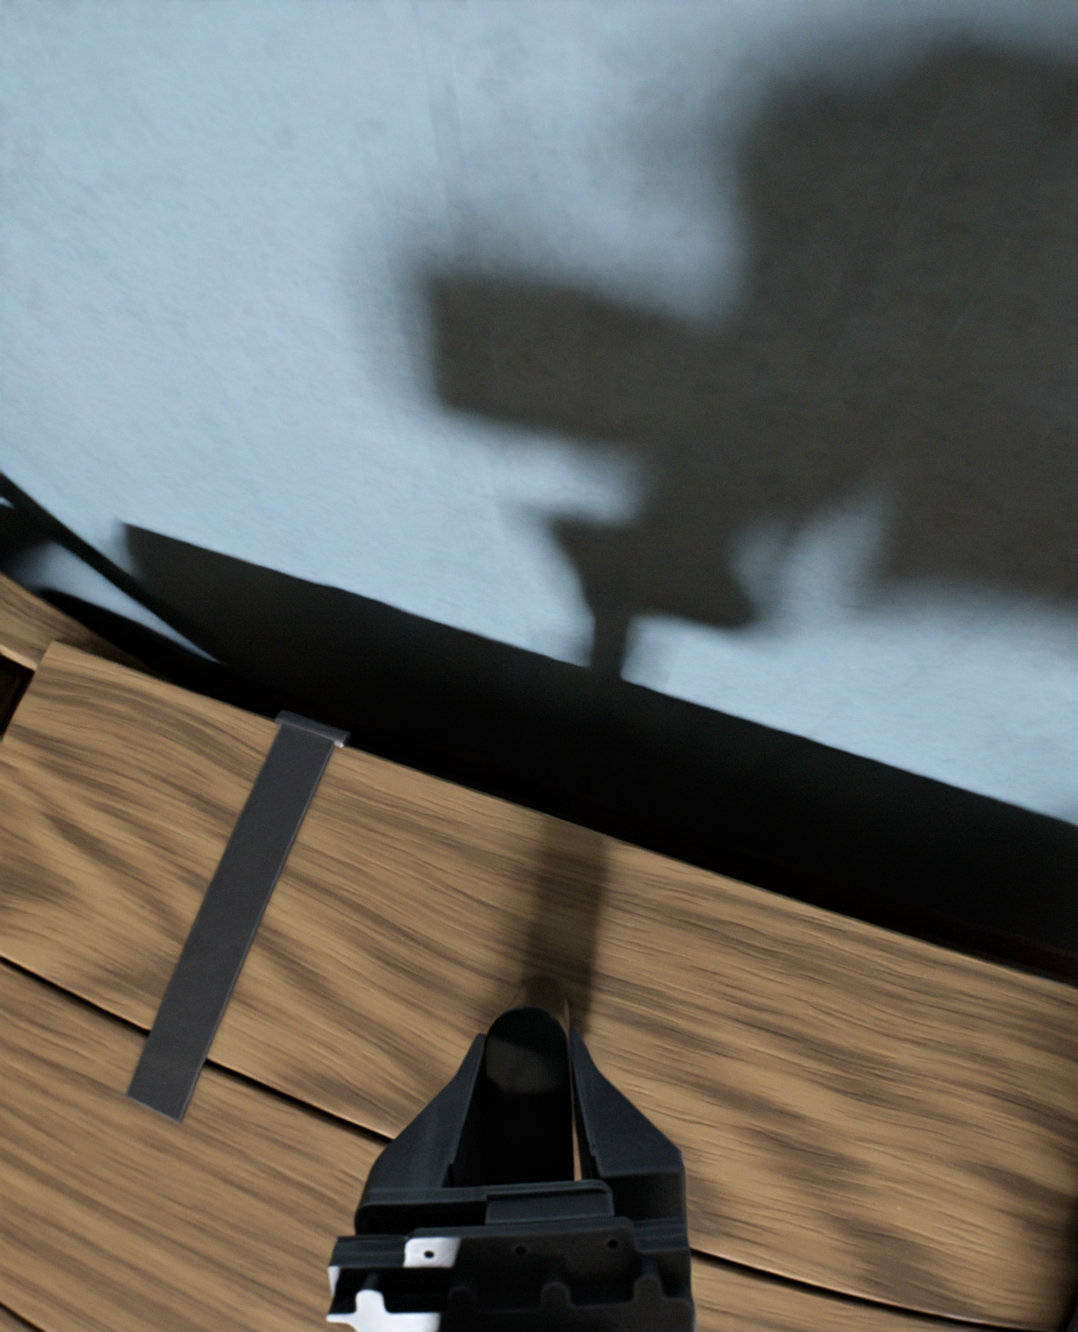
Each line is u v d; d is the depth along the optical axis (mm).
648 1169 171
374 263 184
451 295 187
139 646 936
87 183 183
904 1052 339
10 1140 333
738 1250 315
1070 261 122
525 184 148
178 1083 340
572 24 114
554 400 213
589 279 167
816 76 109
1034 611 227
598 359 192
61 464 405
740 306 160
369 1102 339
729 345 172
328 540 379
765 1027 345
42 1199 324
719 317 165
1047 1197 315
